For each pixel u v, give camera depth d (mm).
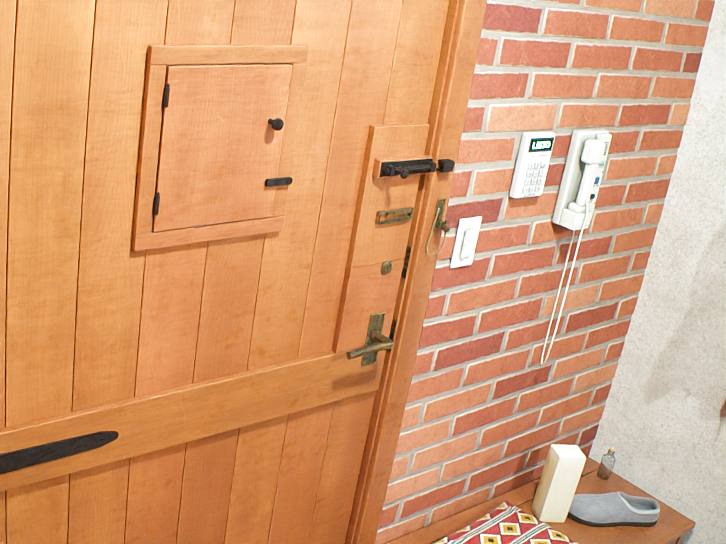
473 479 2583
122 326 1682
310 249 1876
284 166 1733
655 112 2391
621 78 2240
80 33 1402
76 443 1702
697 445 2648
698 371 2611
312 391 2029
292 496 2165
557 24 2014
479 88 1951
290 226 1819
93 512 1824
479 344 2331
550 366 2584
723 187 2455
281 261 1843
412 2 1764
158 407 1789
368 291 2003
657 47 2286
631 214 2520
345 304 1977
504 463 2650
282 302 1890
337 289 1968
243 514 2090
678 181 2559
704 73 2433
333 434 2159
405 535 2463
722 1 2346
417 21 1791
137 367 1742
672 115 2447
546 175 2213
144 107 1517
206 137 1601
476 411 2447
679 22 2302
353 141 1824
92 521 1832
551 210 2284
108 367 1701
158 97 1517
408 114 1881
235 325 1841
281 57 1626
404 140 1881
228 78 1577
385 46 1771
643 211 2556
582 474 2818
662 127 2446
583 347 2655
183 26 1501
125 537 1905
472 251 2147
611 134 2309
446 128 1915
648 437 2777
